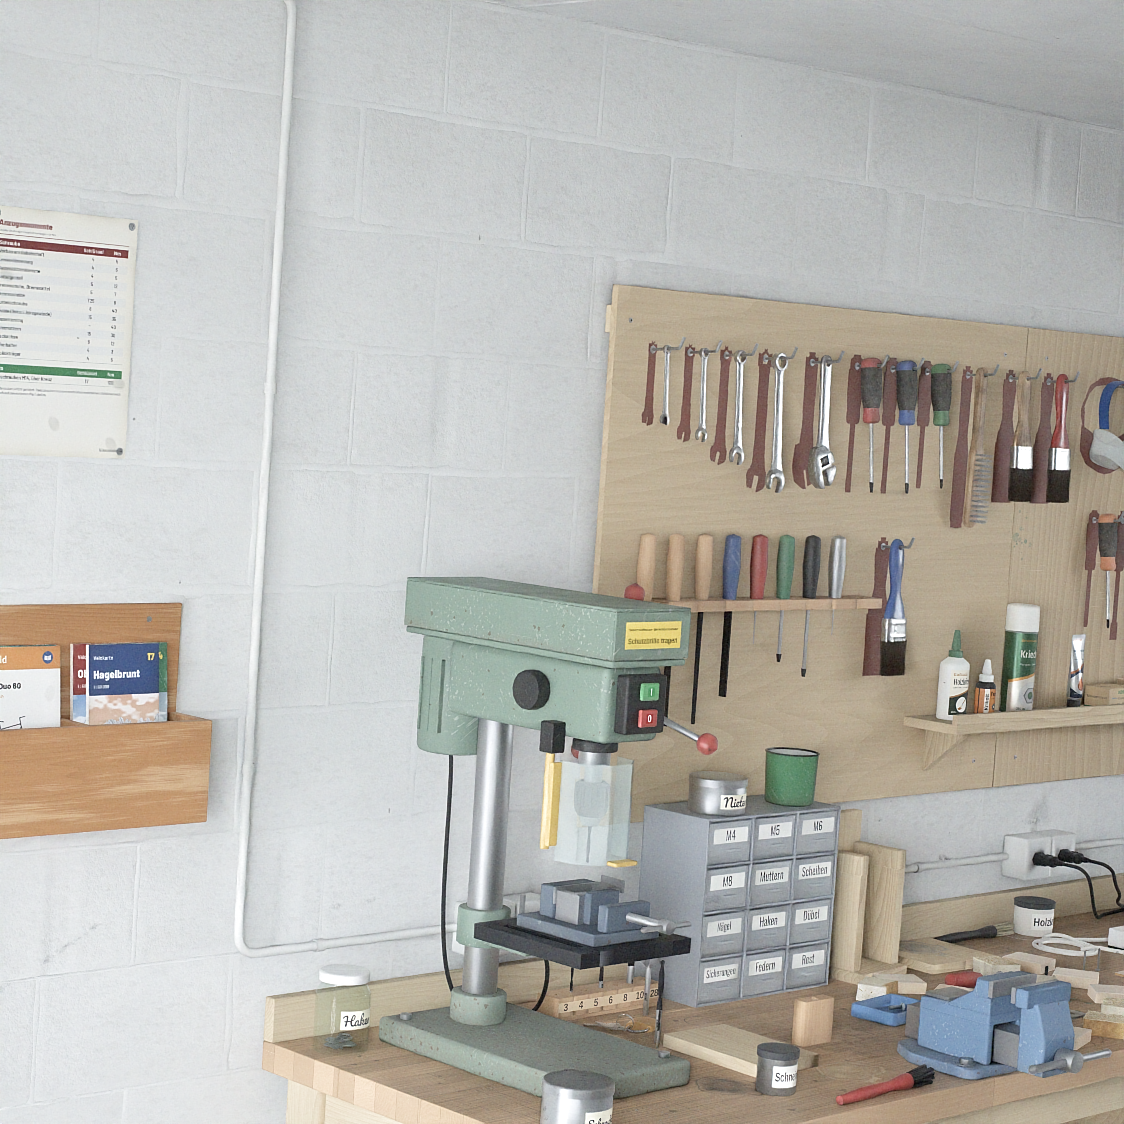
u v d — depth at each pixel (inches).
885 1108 133.28
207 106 130.03
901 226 168.14
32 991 127.81
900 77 163.58
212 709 133.83
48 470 125.64
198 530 132.14
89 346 126.38
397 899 143.74
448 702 138.14
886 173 166.66
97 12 125.07
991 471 175.57
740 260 157.94
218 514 132.92
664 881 152.93
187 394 130.81
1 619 124.14
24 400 124.16
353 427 138.50
